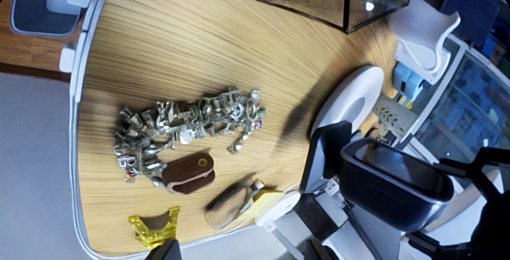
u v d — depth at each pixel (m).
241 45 0.136
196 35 0.113
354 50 0.220
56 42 0.436
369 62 0.264
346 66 0.234
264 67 0.163
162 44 0.104
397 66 0.336
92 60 0.083
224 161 0.226
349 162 0.165
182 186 0.195
